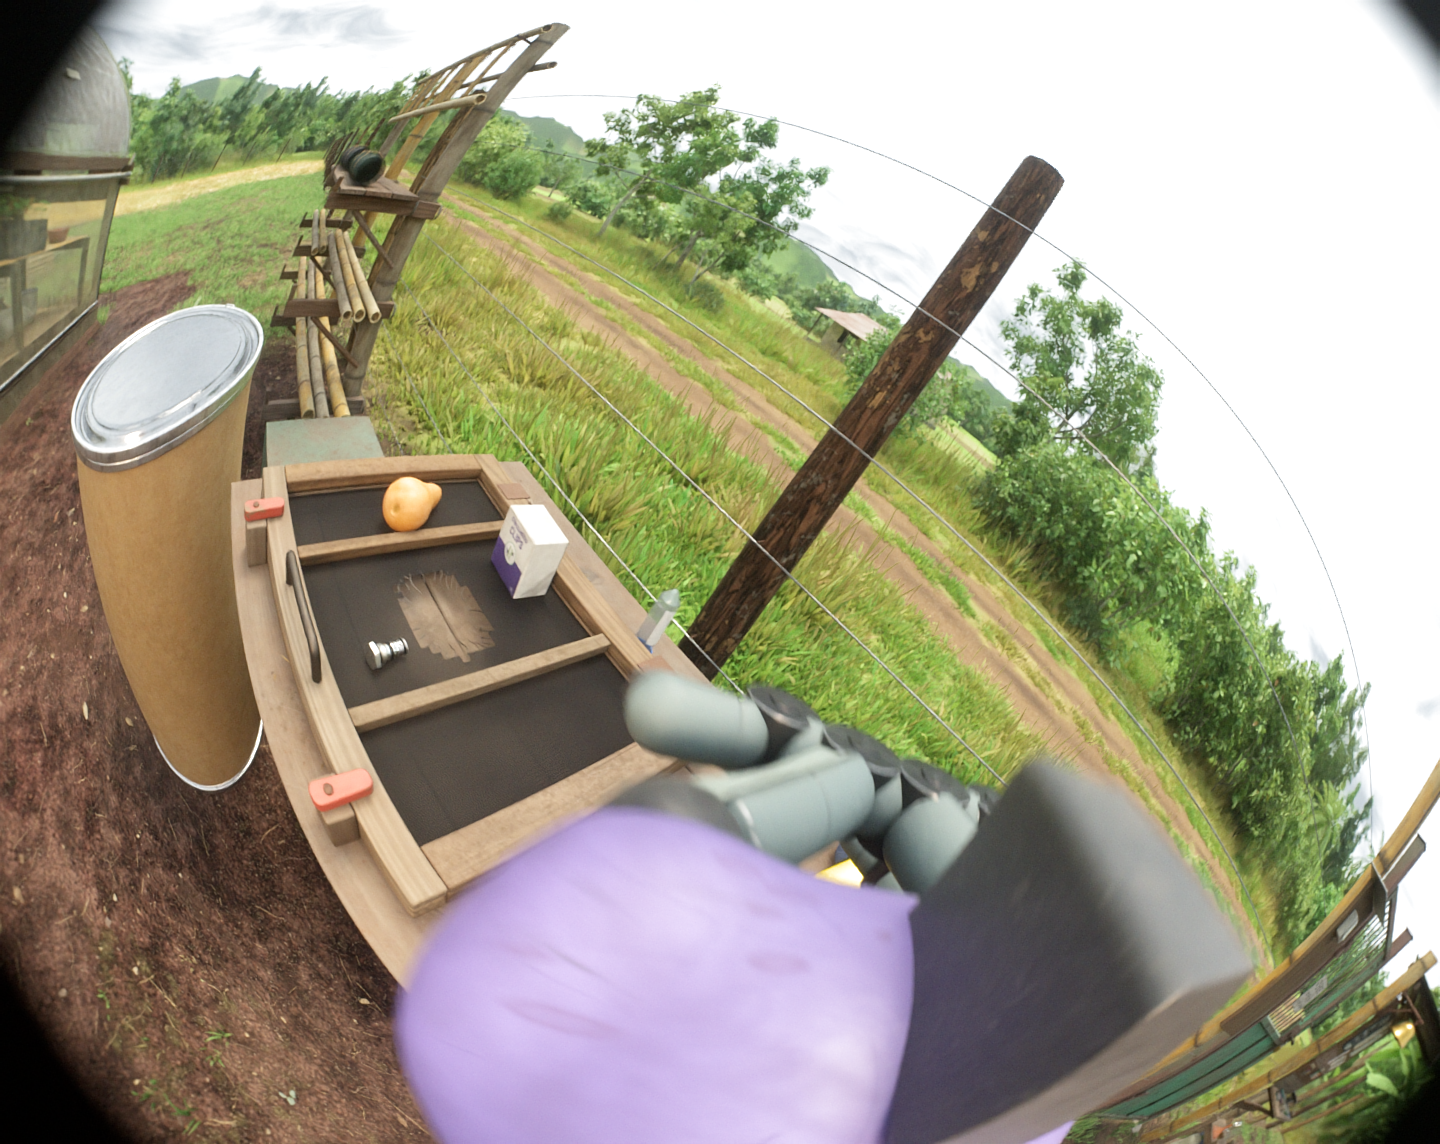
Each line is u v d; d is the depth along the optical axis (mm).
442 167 1045
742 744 94
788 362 13674
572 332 4789
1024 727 3428
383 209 971
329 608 400
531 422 2542
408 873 261
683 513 3147
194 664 400
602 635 616
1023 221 648
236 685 584
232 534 358
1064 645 6854
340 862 251
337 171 1092
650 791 56
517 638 556
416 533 540
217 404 330
